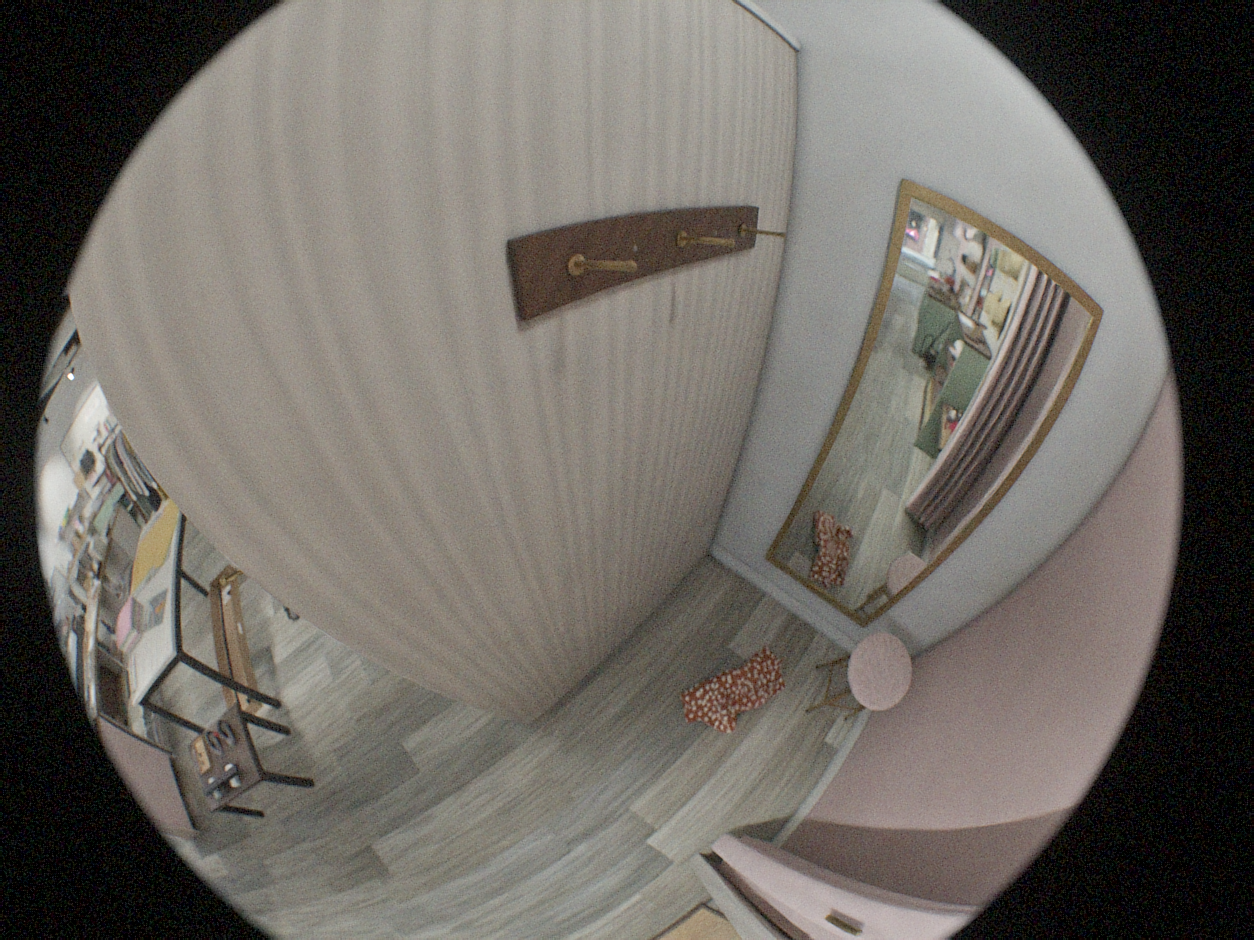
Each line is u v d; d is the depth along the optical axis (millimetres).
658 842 981
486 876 824
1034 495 521
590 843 989
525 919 663
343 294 244
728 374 941
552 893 789
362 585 417
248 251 149
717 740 1301
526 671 998
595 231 390
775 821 974
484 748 1294
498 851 932
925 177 400
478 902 704
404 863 787
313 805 870
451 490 469
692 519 1379
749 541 1669
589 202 374
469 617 644
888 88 287
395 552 440
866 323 772
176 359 133
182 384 147
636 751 1297
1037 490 508
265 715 1158
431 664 624
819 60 342
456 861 860
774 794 1073
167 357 123
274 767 943
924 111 268
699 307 674
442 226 276
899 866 270
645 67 269
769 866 498
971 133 212
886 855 349
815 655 1515
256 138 87
